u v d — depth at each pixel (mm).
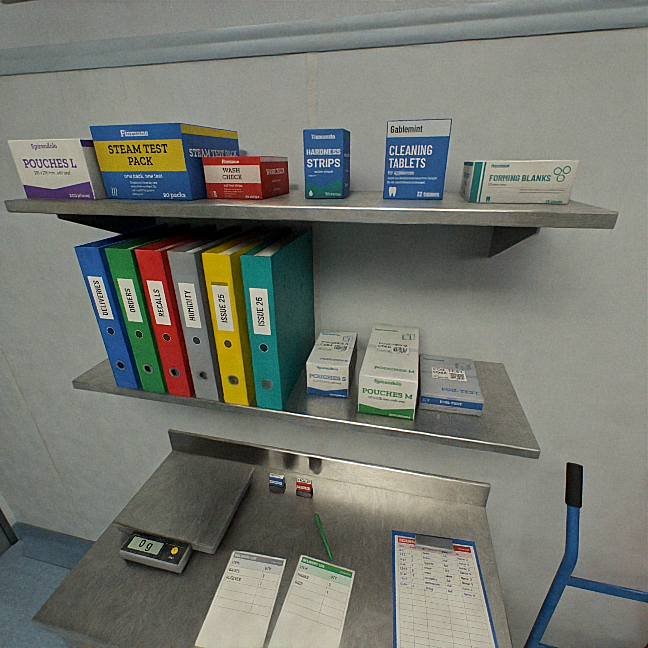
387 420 684
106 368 865
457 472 1053
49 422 1417
